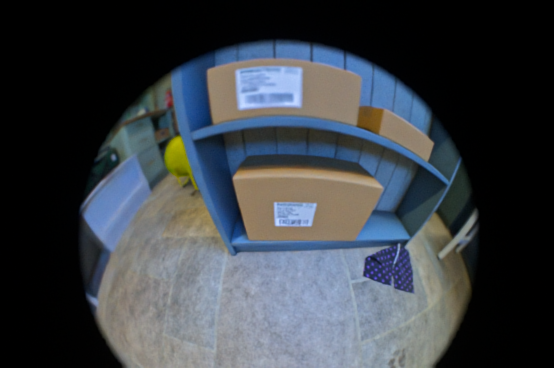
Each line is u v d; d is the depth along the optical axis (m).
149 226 0.608
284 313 0.364
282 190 0.282
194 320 0.333
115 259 0.439
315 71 0.082
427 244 0.495
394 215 0.520
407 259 0.447
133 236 0.561
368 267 0.441
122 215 0.569
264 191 0.284
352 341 0.292
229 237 0.416
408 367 0.158
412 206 0.403
